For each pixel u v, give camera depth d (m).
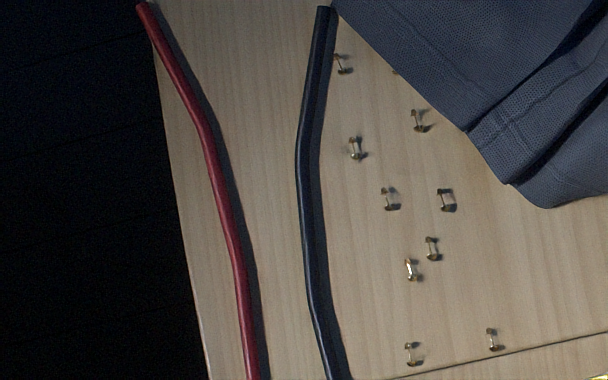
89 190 1.572
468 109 0.632
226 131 0.655
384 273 0.645
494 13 0.645
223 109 0.656
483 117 0.637
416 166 0.650
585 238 0.644
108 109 1.582
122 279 1.560
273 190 0.651
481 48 0.650
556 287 0.642
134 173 1.573
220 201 0.643
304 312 0.645
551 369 0.639
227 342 0.644
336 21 0.659
